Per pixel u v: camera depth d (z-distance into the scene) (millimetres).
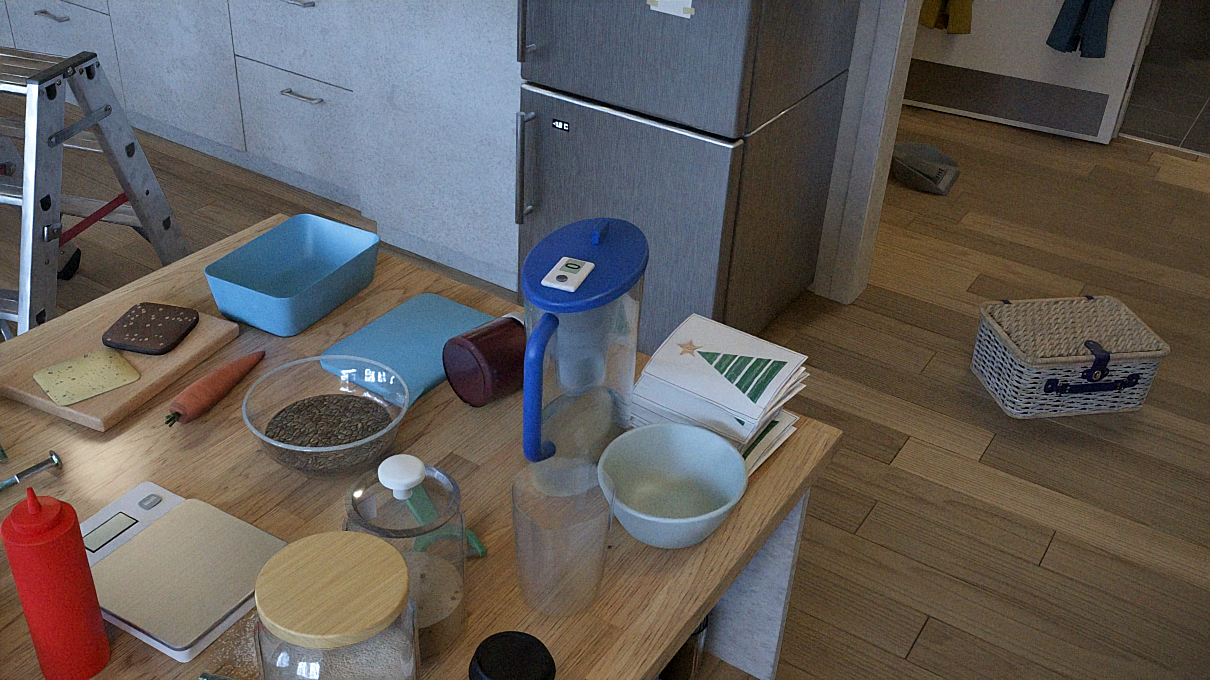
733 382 1256
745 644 1540
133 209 3051
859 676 2221
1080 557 2535
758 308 3106
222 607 1038
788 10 2628
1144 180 4279
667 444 1231
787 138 2880
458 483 1237
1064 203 4075
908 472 2758
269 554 1097
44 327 1449
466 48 2998
